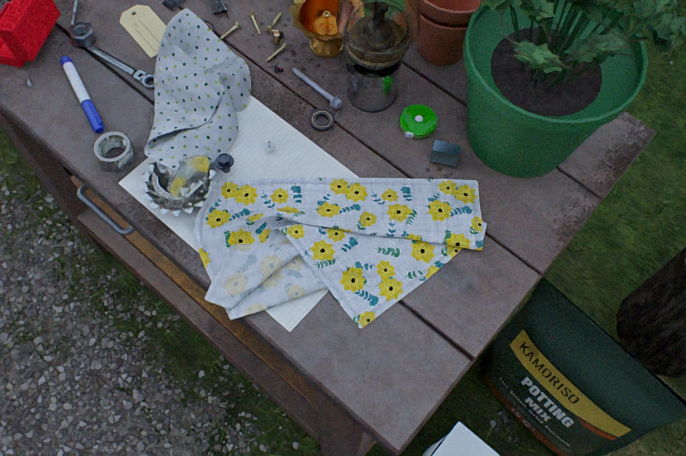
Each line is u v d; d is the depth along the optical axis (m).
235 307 0.804
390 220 0.845
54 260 1.751
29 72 0.948
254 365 1.425
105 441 1.564
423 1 0.854
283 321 0.801
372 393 0.768
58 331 1.673
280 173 0.887
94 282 1.730
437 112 0.935
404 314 0.809
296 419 1.413
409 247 0.840
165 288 1.495
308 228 0.835
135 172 0.882
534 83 0.797
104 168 0.877
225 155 0.864
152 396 1.610
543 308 1.260
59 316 1.689
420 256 0.839
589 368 1.230
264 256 0.816
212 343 1.484
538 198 0.881
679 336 1.475
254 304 0.802
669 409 1.168
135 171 0.883
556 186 0.890
